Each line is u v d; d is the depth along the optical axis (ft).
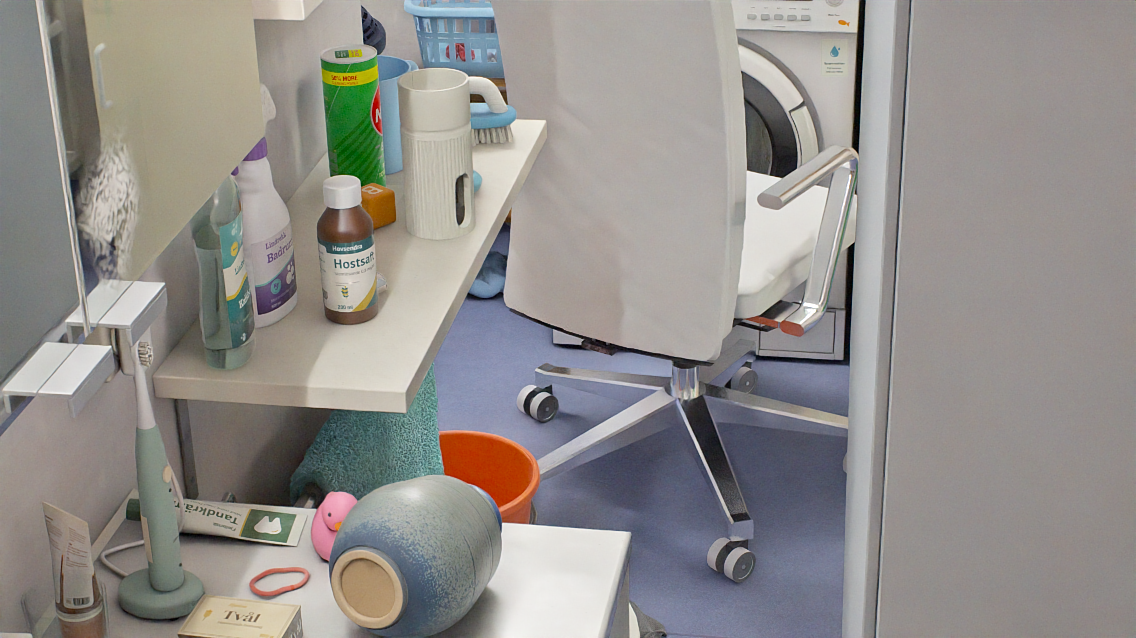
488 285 13.995
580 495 11.578
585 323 10.578
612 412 12.486
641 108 9.902
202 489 6.877
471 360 13.187
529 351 13.287
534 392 12.385
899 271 2.460
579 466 11.883
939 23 2.314
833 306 12.797
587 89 10.025
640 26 9.602
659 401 11.485
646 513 11.379
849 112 12.198
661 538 11.133
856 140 13.321
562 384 12.205
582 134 10.202
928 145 2.382
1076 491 2.561
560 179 10.449
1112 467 2.538
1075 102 2.332
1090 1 2.276
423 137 7.095
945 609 2.669
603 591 5.680
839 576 10.744
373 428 7.711
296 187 7.760
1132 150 2.348
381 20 14.762
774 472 11.766
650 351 10.397
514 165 7.929
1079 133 2.348
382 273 7.010
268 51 7.328
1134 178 2.363
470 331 13.584
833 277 10.711
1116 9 2.276
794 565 10.852
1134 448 2.521
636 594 10.632
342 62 7.329
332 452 7.310
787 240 10.953
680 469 11.823
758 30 12.067
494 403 12.631
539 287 10.742
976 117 2.358
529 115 10.425
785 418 11.521
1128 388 2.485
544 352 13.269
